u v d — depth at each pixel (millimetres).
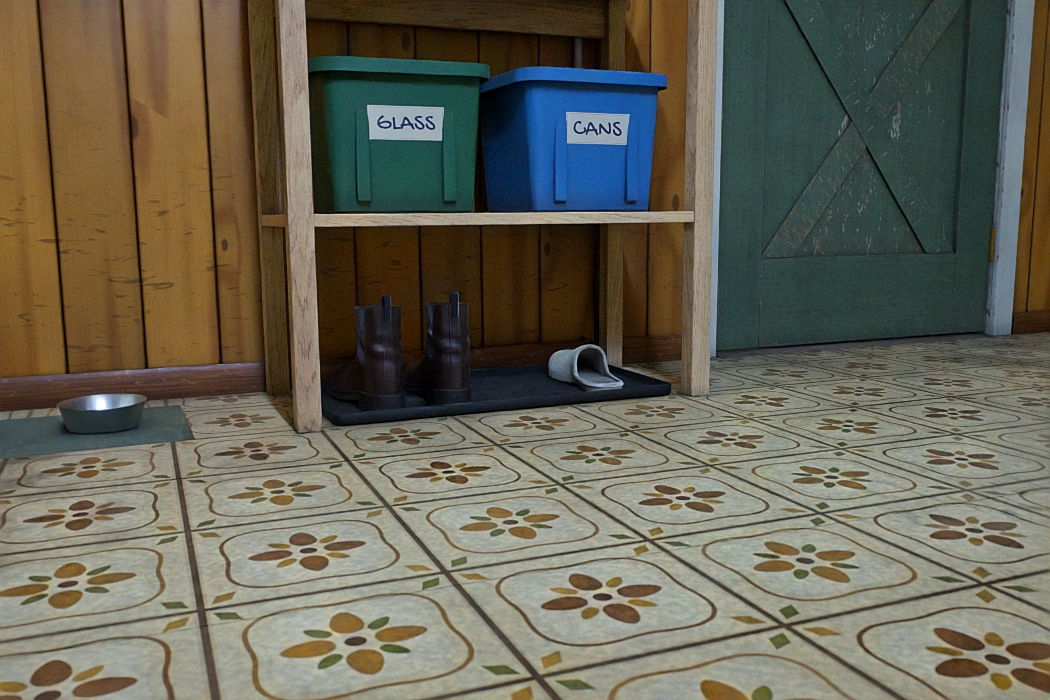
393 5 1829
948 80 2453
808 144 2314
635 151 1734
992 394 1780
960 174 2496
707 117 1709
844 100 2326
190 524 1067
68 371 1740
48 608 841
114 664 735
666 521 1064
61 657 747
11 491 1202
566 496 1161
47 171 1682
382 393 1600
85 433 1497
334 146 1536
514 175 1740
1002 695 677
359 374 1661
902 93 2402
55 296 1714
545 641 768
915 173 2454
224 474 1273
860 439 1438
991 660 729
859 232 2411
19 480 1252
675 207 2178
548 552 970
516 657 741
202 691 692
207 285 1811
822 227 2364
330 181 1562
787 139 2288
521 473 1265
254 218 1827
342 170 1545
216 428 1549
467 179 1621
